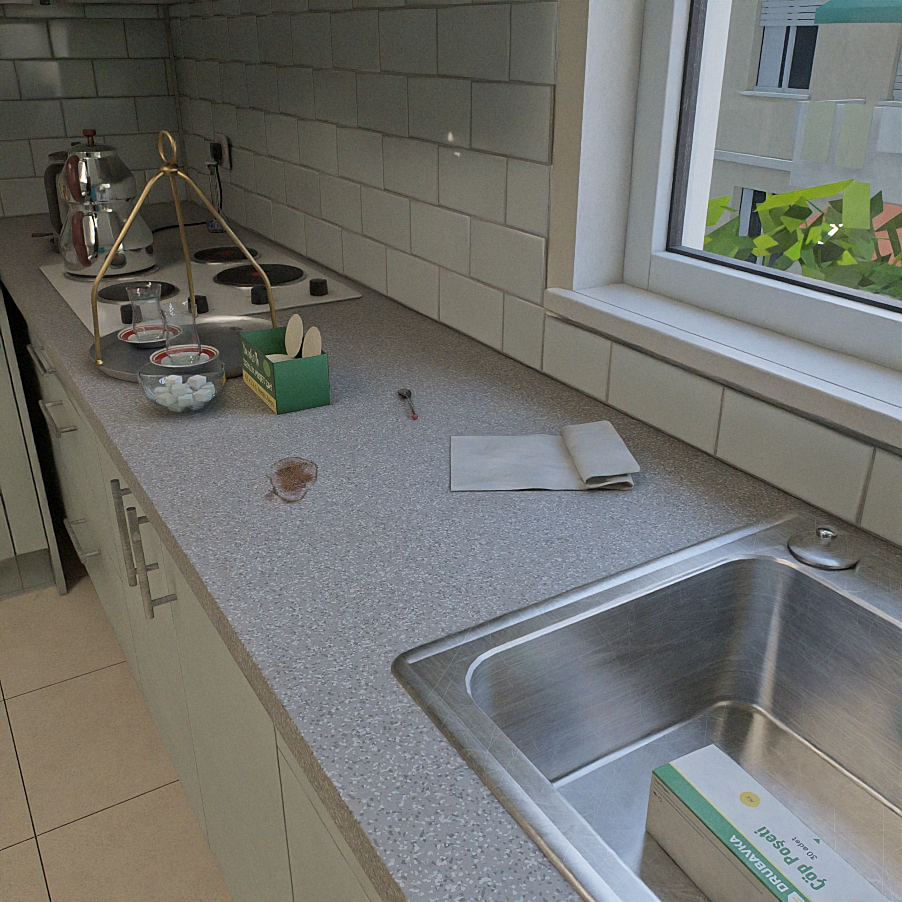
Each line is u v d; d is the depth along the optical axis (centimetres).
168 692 149.3
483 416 121.5
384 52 156.0
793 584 87.5
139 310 158.2
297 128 195.9
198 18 235.3
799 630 87.8
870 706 82.2
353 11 162.6
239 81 219.3
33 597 241.7
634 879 54.6
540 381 133.8
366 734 66.2
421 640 76.5
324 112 182.0
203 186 263.6
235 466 107.3
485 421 119.9
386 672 72.7
